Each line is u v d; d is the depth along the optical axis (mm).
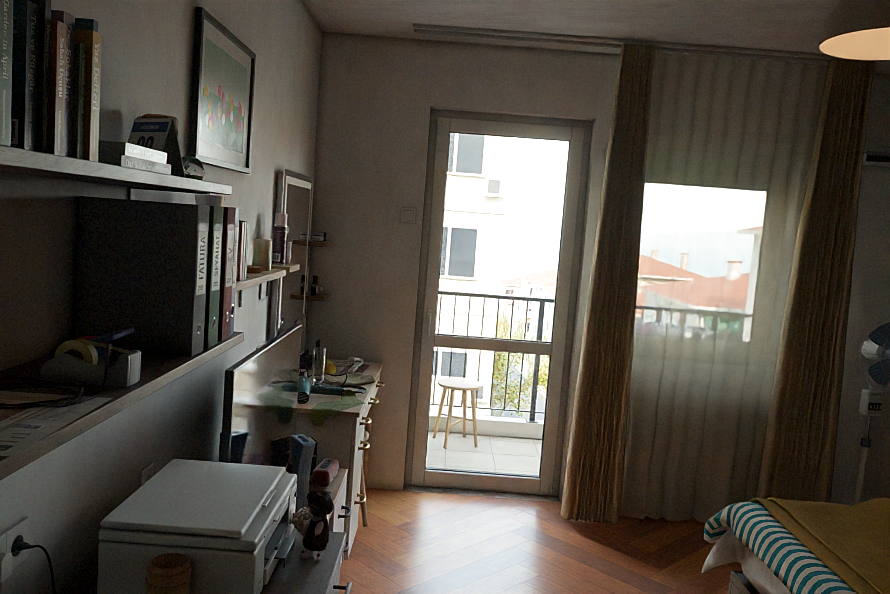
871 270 4240
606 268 3909
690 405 4203
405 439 4356
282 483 1878
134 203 1534
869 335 3893
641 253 4031
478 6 3433
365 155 4204
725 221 3996
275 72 3151
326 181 4219
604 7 3306
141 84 1828
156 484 1761
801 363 3949
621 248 3898
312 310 4289
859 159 3828
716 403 4108
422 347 4384
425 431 4432
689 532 4076
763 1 3066
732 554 2833
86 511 1704
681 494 4169
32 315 1418
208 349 1657
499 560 3560
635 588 3379
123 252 1544
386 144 4197
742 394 4102
